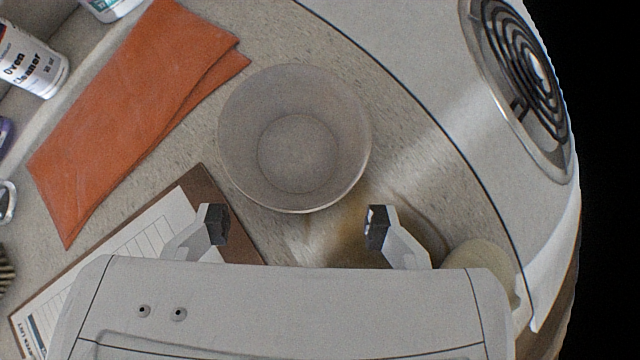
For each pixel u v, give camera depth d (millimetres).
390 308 81
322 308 93
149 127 270
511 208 114
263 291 106
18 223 363
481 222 132
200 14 263
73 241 311
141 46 284
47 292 319
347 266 186
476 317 61
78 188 307
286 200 195
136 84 286
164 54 274
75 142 319
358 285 93
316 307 94
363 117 149
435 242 153
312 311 93
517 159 108
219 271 119
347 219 189
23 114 386
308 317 92
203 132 251
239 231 226
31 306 331
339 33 196
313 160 201
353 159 170
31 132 370
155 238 259
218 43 243
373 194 180
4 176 391
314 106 193
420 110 162
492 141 125
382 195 177
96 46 330
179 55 265
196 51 254
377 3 175
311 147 202
